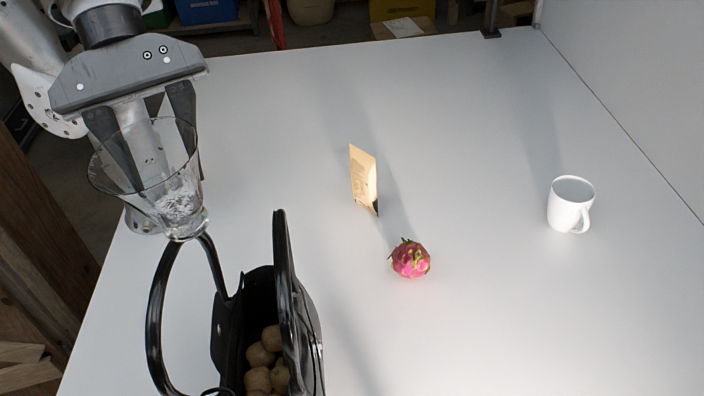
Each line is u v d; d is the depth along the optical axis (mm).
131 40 444
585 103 1391
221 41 3572
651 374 816
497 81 1506
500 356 857
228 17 3544
